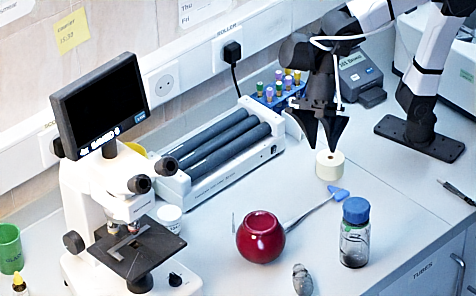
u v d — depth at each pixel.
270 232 2.309
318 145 2.623
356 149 2.609
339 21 2.313
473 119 2.649
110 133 2.031
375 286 2.331
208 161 2.470
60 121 1.959
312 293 2.312
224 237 2.429
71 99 1.947
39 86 2.286
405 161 2.576
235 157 2.525
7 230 2.357
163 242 2.199
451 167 2.558
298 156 2.598
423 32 2.627
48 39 2.236
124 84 2.014
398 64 2.748
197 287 2.266
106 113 2.009
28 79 2.256
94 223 2.243
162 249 2.186
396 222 2.443
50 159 2.348
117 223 2.133
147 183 1.992
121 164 2.063
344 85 2.703
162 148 2.628
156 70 2.427
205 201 2.506
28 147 2.301
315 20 2.769
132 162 2.066
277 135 2.558
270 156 2.581
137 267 2.156
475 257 2.636
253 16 2.550
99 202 2.138
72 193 2.197
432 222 2.440
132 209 2.085
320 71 2.362
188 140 2.518
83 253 2.303
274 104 2.648
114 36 2.351
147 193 2.095
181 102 2.601
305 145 2.624
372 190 2.514
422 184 2.522
